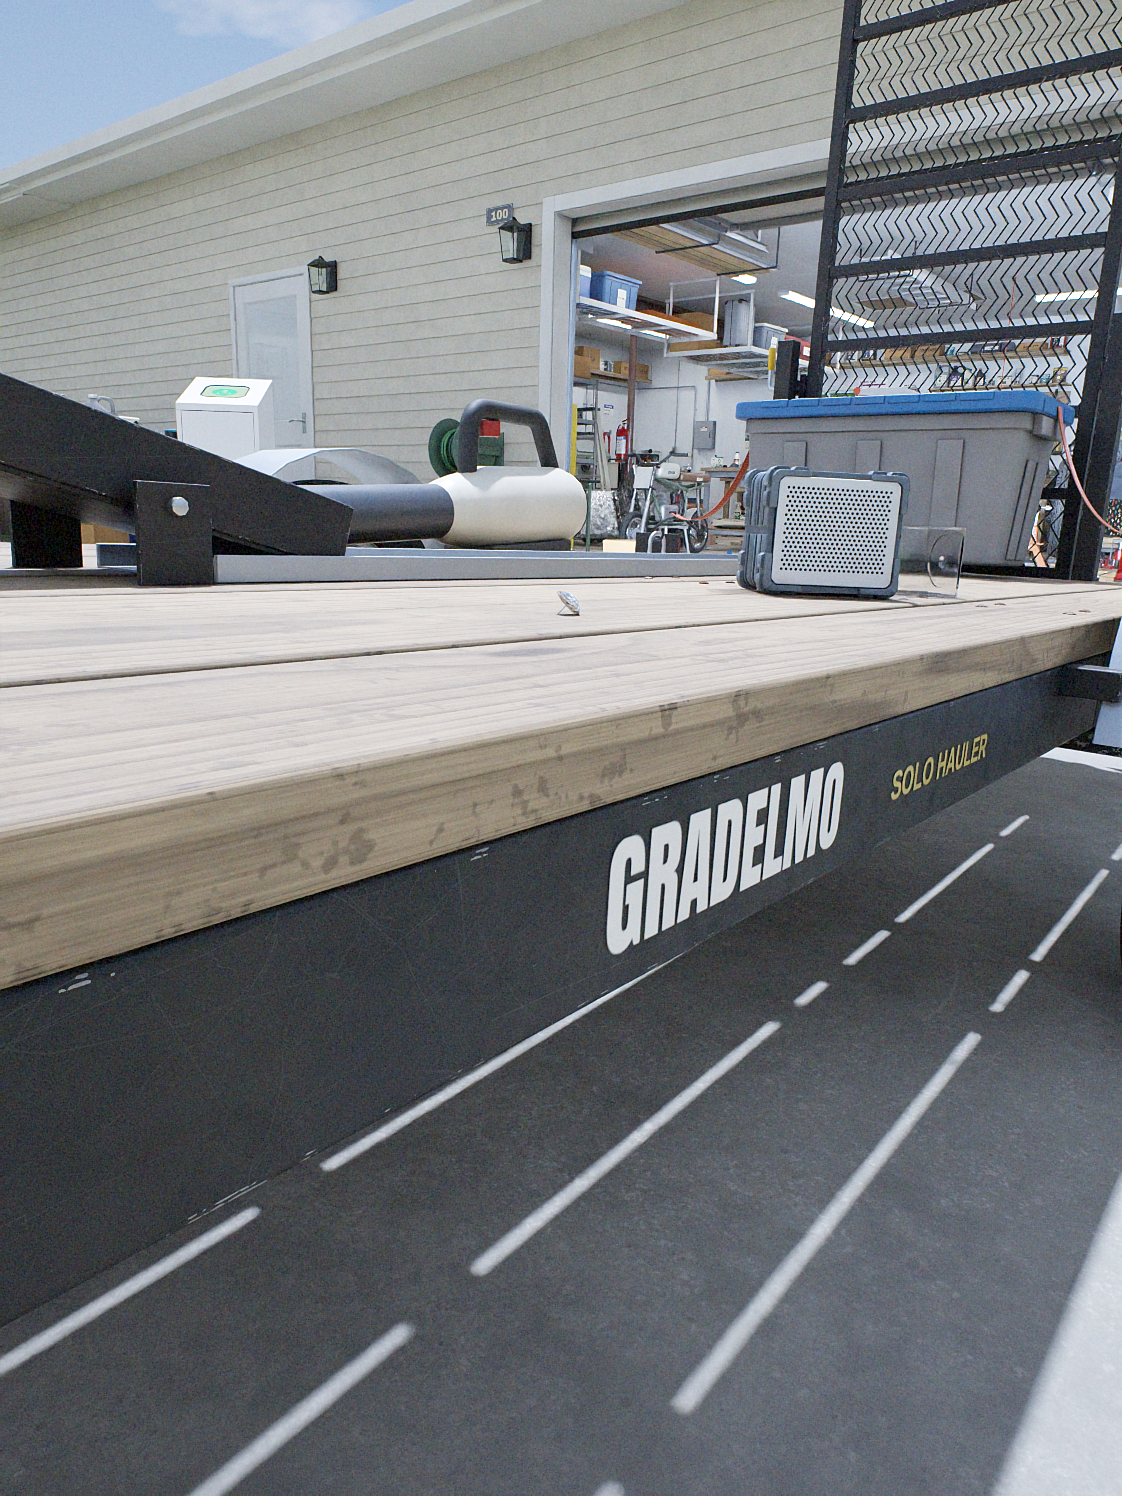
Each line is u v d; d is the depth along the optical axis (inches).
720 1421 21.96
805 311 493.20
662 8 206.44
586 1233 27.48
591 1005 39.87
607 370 601.75
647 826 14.39
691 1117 32.79
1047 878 55.07
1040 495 76.96
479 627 22.04
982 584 60.75
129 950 8.46
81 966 8.13
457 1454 21.04
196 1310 24.54
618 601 31.91
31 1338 23.60
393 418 278.13
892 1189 29.60
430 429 270.10
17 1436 21.17
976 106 174.15
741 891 17.12
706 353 465.61
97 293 362.38
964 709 25.10
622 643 20.52
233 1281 25.47
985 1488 20.63
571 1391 22.60
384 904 10.57
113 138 301.13
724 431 608.73
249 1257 26.28
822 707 18.10
